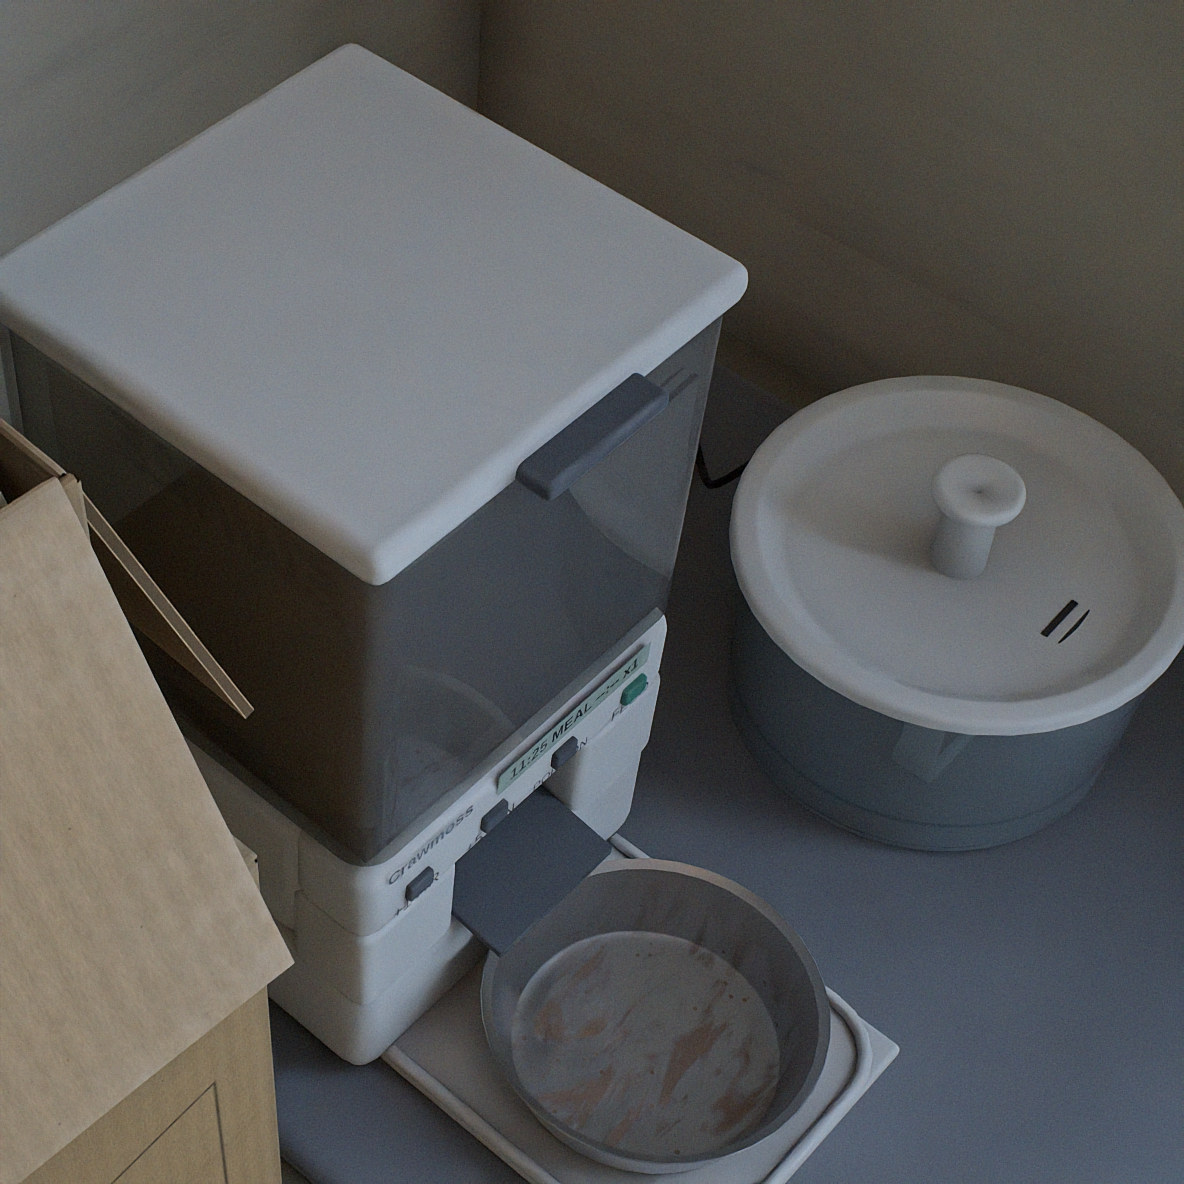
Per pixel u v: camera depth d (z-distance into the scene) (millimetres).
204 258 708
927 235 1036
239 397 667
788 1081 858
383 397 668
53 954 466
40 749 455
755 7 1027
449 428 660
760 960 891
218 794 805
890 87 999
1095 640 897
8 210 967
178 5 977
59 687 455
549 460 659
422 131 753
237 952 495
